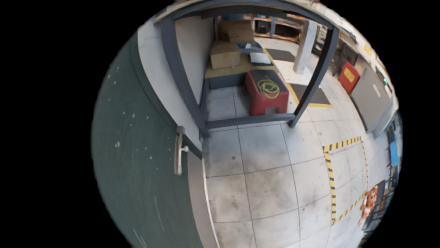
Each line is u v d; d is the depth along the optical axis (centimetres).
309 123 87.6
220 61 82.1
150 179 20.5
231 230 56.7
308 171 72.6
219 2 7.2
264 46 147.5
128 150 13.5
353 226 41.2
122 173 9.7
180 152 40.3
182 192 37.3
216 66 85.9
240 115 88.0
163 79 28.6
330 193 65.3
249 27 101.8
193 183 50.6
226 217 60.4
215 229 56.3
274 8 26.7
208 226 51.2
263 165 74.1
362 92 75.4
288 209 62.7
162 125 30.8
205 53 93.2
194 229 34.4
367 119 79.7
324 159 75.9
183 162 44.7
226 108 90.3
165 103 32.6
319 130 85.5
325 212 59.2
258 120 71.3
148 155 21.8
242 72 87.1
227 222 59.2
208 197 65.0
